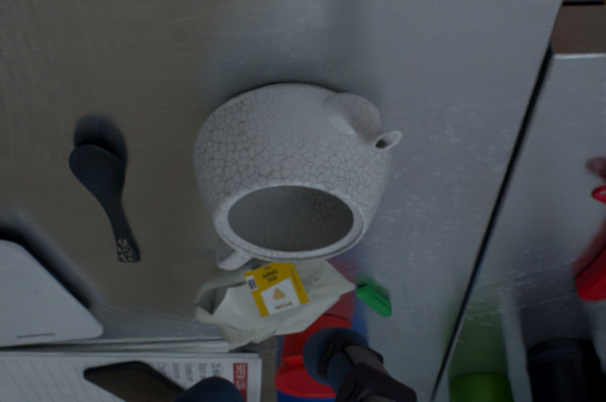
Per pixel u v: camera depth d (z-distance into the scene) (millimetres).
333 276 675
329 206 589
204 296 735
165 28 480
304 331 816
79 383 917
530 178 621
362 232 519
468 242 705
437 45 496
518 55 505
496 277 763
